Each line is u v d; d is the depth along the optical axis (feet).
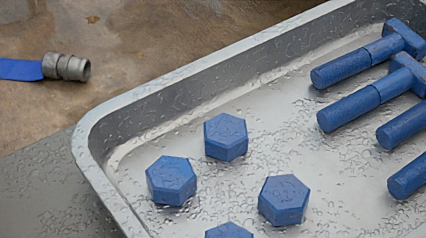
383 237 1.469
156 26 6.471
